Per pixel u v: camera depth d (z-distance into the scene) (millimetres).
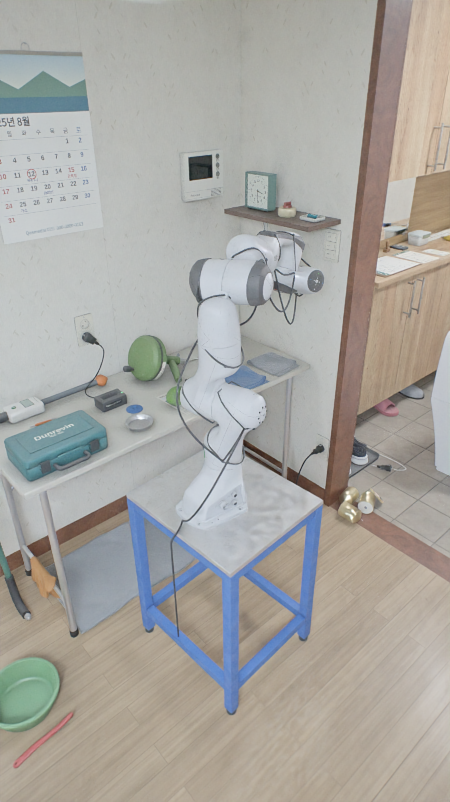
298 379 2429
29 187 1728
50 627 2009
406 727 1687
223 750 1634
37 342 1947
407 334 3007
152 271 2161
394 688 1794
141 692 1791
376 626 1997
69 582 2175
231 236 2367
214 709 1740
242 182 2280
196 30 1910
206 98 2035
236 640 1552
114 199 1939
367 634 1969
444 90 2428
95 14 1674
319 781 1560
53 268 1884
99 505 2442
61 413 1934
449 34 2304
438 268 2960
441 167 2644
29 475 1587
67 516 2342
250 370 2174
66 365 2061
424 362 3281
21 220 1749
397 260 2900
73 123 1745
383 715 1719
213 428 1554
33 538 2265
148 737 1669
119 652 1917
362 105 1764
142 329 2235
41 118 1677
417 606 2071
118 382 2131
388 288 2698
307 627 1909
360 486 2687
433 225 3410
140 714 1729
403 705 1746
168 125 1972
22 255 1797
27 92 1625
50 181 1764
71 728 1695
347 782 1558
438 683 1808
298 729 1684
